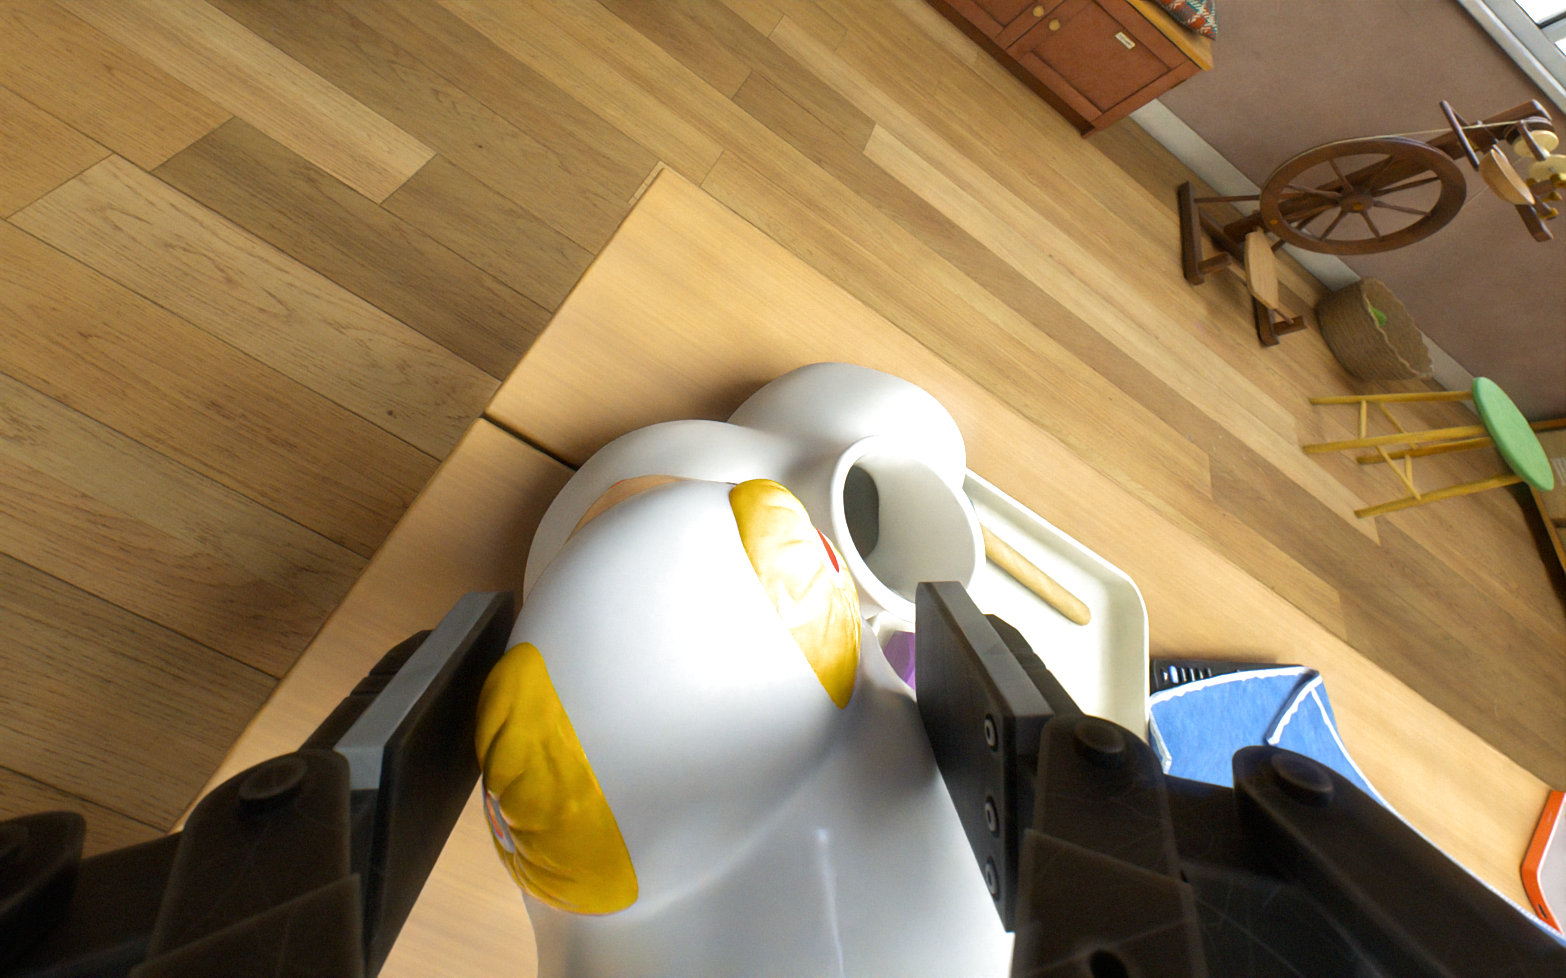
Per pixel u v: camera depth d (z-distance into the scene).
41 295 0.750
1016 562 0.369
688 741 0.077
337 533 0.786
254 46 0.994
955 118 1.888
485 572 0.259
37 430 0.701
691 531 0.092
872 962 0.074
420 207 1.011
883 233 1.513
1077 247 1.904
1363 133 2.255
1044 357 1.603
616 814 0.075
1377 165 1.995
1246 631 0.468
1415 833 0.059
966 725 0.086
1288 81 2.221
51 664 0.635
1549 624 2.349
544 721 0.077
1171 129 2.488
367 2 1.121
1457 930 0.050
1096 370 1.684
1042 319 1.667
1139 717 0.356
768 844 0.081
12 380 0.708
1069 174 2.076
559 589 0.088
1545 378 2.690
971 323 1.525
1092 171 2.162
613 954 0.078
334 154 0.981
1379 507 1.962
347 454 0.826
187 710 0.665
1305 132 2.324
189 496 0.737
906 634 0.314
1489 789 0.529
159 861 0.058
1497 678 1.997
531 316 1.020
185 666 0.678
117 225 0.814
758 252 0.401
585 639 0.082
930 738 0.100
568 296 0.328
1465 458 2.655
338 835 0.056
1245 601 0.482
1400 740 0.500
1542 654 2.217
